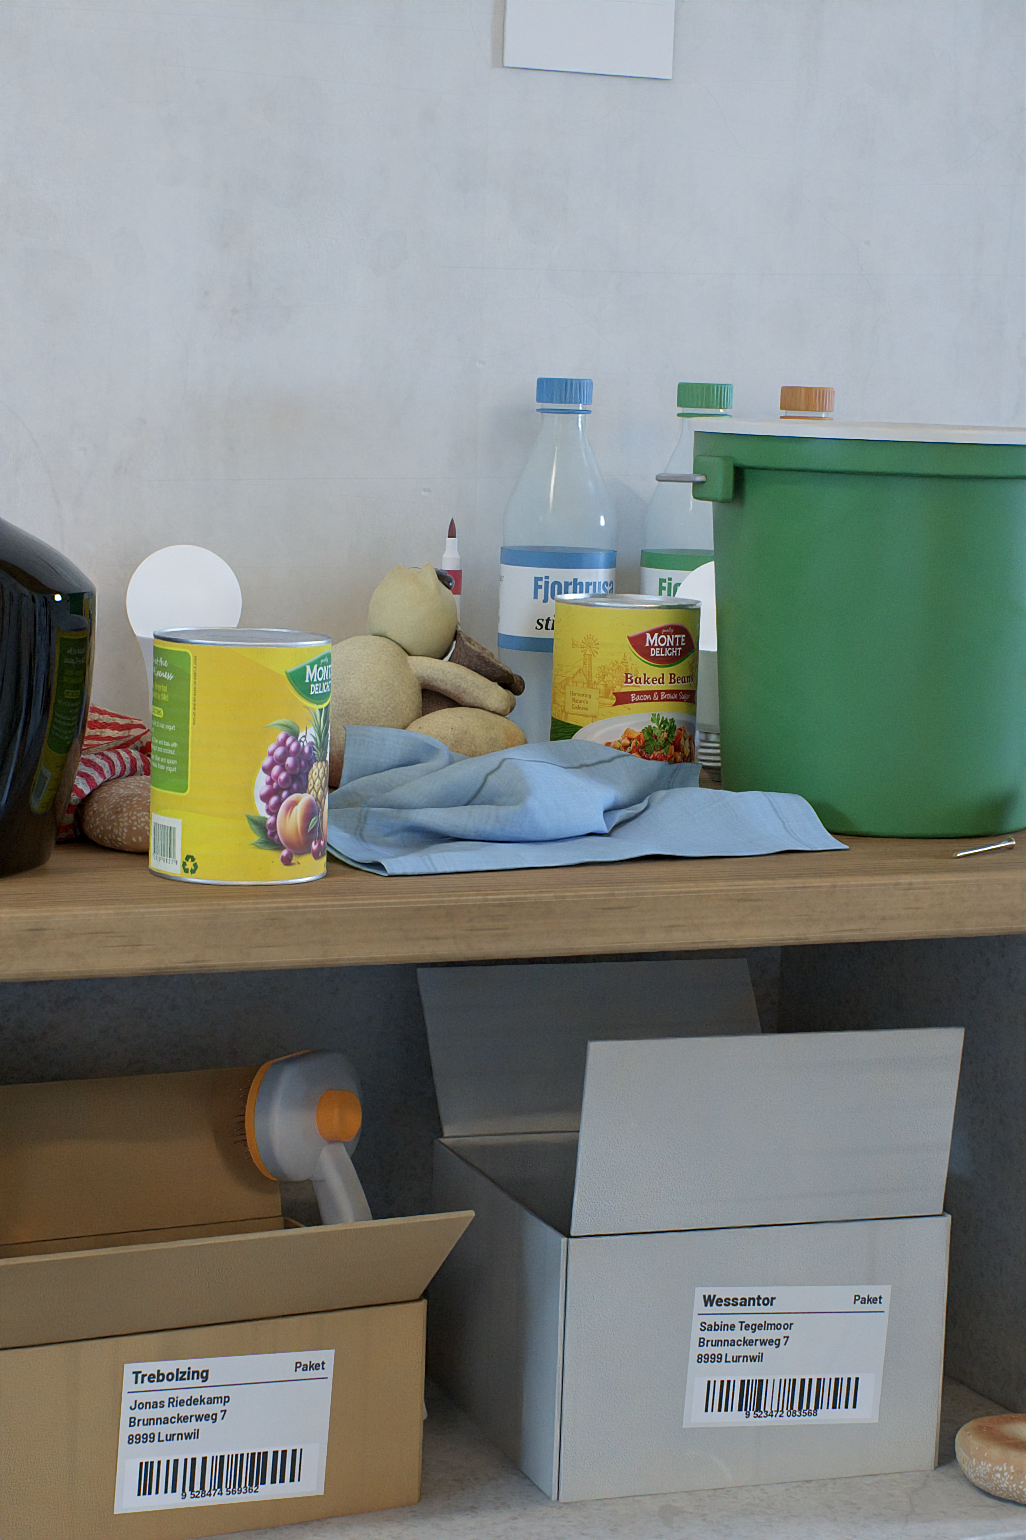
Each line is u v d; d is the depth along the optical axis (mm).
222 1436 1469
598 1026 1763
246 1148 1645
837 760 1528
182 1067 1772
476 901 1334
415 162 1780
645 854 1424
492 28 1789
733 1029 1787
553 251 1821
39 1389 1423
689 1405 1548
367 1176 1827
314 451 1778
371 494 1795
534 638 1757
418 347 1795
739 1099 1529
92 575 1735
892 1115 1559
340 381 1779
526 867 1404
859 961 1832
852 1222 1565
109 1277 1392
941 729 1522
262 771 1322
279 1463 1485
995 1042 1704
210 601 1649
